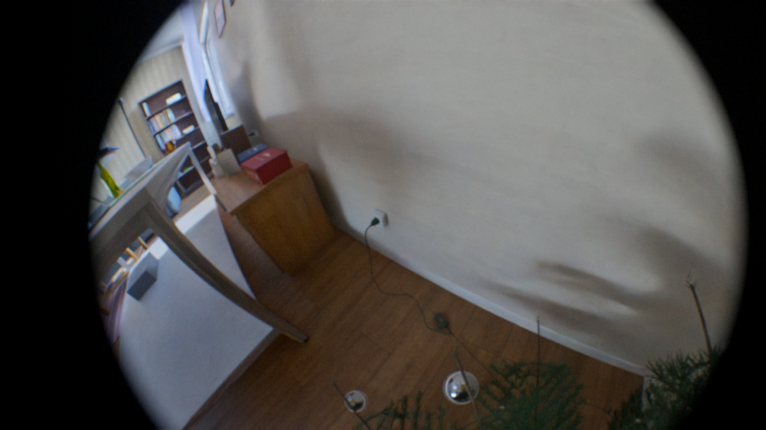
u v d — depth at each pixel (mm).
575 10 122
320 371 604
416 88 378
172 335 383
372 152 598
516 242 497
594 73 175
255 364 574
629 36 97
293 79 560
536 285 544
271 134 1000
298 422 439
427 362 649
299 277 927
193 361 348
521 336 692
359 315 793
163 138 1193
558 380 330
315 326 743
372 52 358
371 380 596
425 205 617
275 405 467
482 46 249
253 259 1007
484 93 312
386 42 325
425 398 549
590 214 324
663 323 280
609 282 369
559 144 290
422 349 688
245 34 491
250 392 478
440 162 482
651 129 159
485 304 772
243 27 459
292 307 801
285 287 879
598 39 134
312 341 693
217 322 488
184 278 608
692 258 176
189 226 935
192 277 620
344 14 300
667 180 175
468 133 389
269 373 560
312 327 739
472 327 744
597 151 250
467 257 659
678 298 226
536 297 576
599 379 479
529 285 563
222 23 485
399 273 951
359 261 1007
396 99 424
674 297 235
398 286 899
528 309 639
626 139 201
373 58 369
